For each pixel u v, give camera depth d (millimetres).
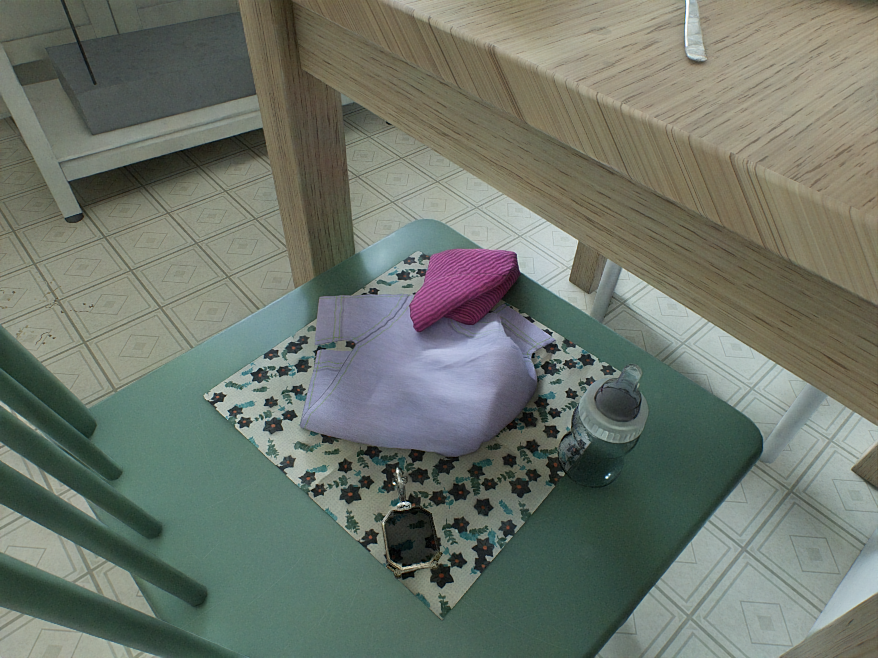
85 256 1317
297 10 489
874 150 238
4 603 183
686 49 300
